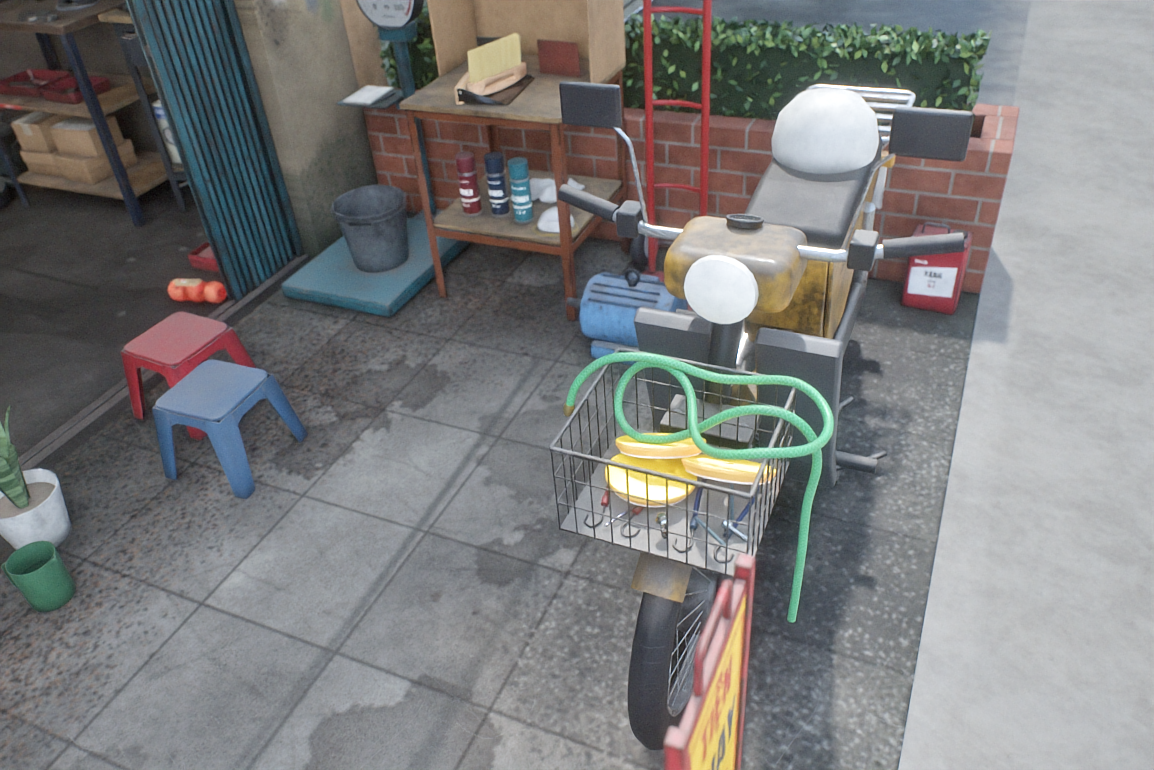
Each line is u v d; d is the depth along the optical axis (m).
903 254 1.439
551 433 2.636
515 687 1.961
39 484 2.427
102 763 1.887
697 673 0.868
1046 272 3.144
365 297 3.195
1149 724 1.793
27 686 2.057
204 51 2.997
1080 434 2.477
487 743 1.859
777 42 2.983
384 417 2.754
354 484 2.522
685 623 1.708
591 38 2.758
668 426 1.588
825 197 1.988
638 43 3.191
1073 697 1.852
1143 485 2.308
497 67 2.831
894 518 2.272
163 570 2.314
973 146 2.813
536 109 2.735
